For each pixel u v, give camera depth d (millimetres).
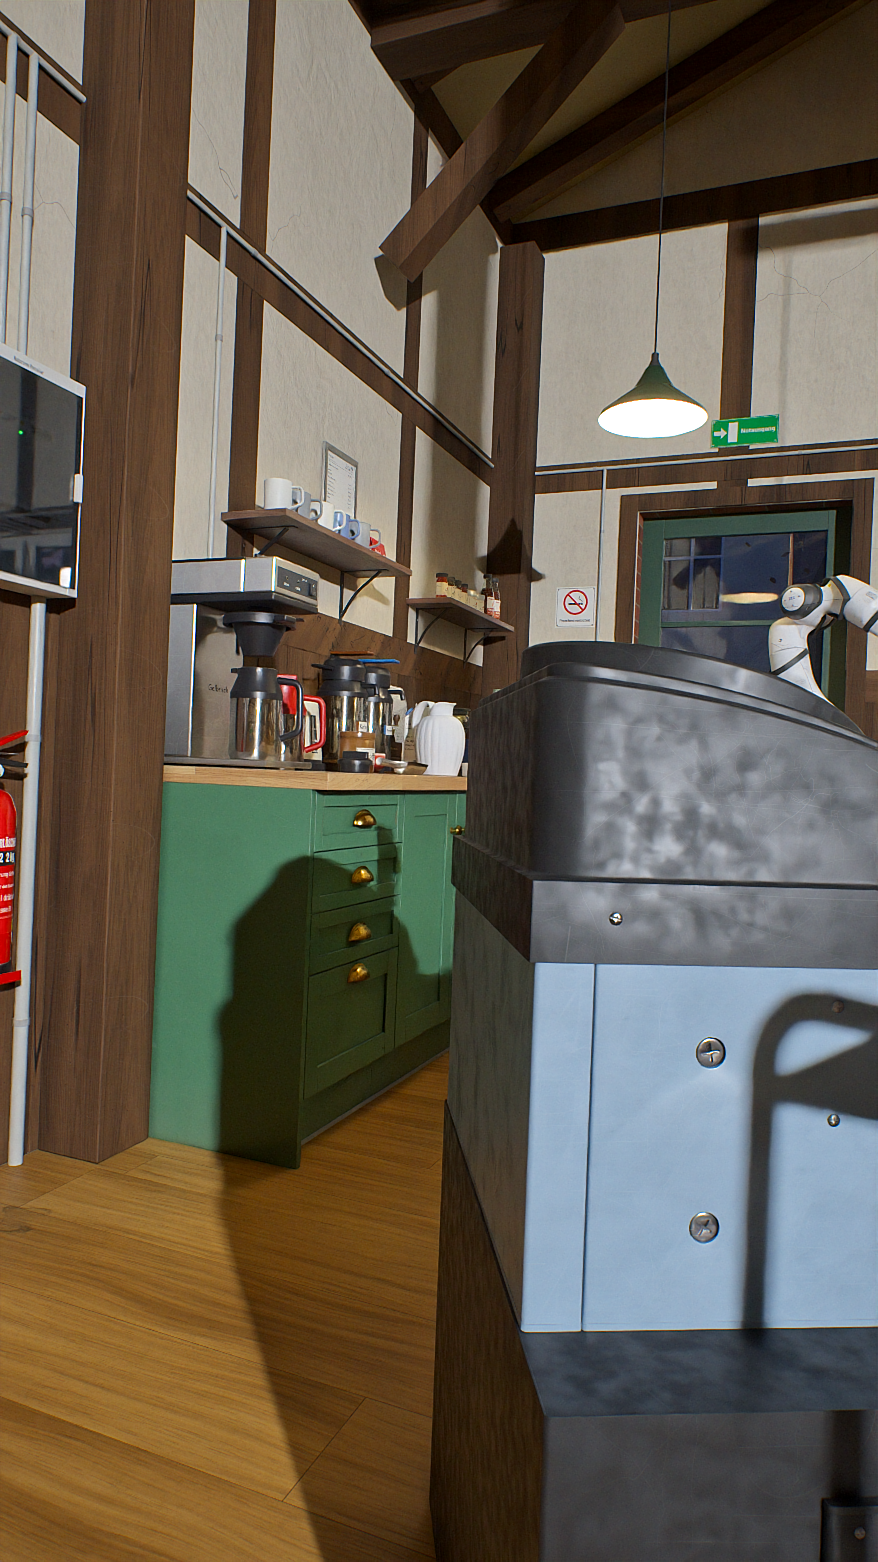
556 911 732
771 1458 649
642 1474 640
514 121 3403
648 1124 742
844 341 4442
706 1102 746
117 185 2250
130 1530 1178
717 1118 747
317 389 3336
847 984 756
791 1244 753
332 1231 1961
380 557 3328
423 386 4124
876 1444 656
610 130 4498
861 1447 655
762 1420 648
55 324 2258
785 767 765
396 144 3806
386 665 3905
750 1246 750
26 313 2149
